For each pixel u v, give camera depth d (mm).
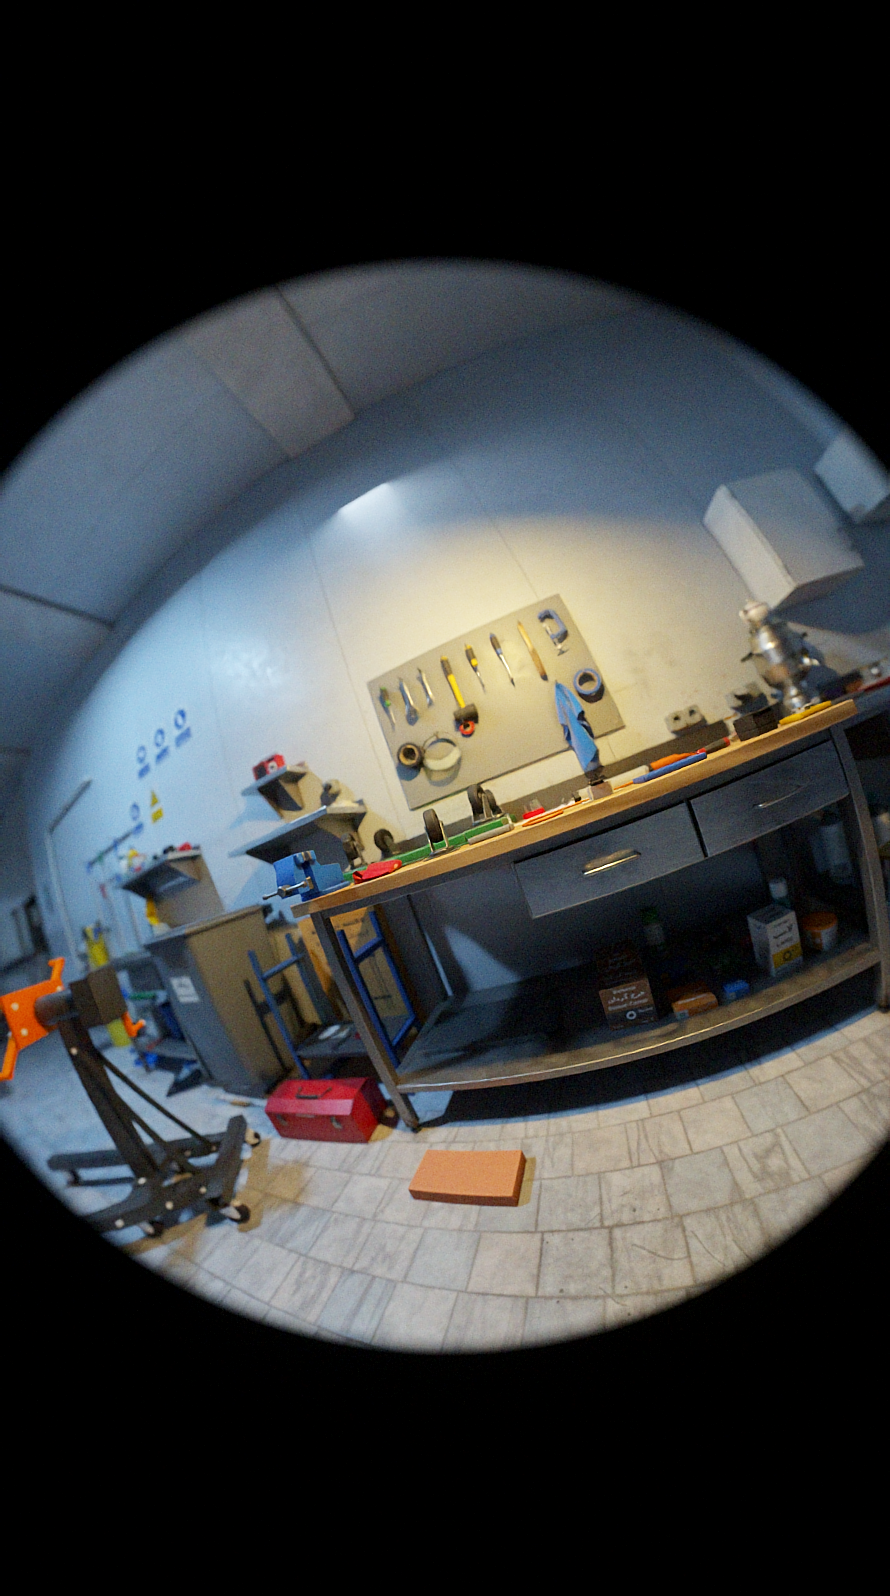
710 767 671
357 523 1708
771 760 665
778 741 620
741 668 1197
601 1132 712
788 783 637
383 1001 1564
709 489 1168
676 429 1178
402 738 1615
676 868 721
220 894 2007
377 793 1670
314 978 1805
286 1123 985
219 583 2036
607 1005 878
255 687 1900
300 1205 669
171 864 1896
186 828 2099
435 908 1596
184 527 2063
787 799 639
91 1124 1082
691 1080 746
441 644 1557
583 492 1354
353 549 1712
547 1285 354
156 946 1383
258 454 1776
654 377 1169
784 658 924
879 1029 506
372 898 958
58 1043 2540
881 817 751
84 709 2679
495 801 1403
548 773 1448
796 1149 397
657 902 1321
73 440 1022
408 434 1617
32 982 4201
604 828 787
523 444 1424
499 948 1513
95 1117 1150
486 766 1507
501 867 1509
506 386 1430
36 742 3242
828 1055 551
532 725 1449
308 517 1814
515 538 1460
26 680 2412
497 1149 776
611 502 1319
